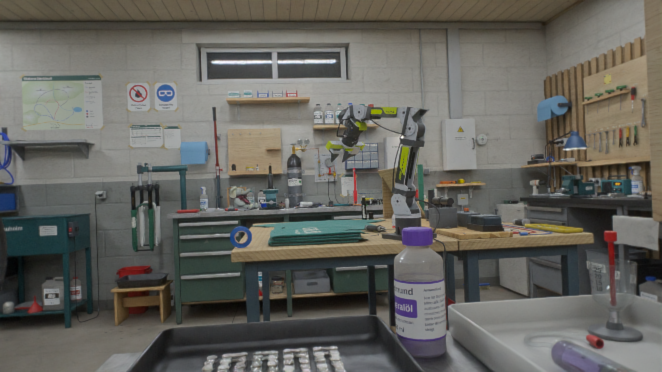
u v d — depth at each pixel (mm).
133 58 4237
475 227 1622
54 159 4155
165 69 4268
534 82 4644
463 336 391
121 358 404
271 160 4319
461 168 4430
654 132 457
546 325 439
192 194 4280
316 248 1460
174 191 4263
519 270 4111
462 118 4563
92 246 4182
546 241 1541
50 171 4151
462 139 4433
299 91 4394
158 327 3580
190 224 3623
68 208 4164
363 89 4461
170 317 3862
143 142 4235
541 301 442
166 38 4270
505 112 4608
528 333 422
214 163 4304
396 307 393
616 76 3588
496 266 4582
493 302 437
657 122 453
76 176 4174
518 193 4614
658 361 346
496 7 4227
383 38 4485
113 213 4204
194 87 4292
